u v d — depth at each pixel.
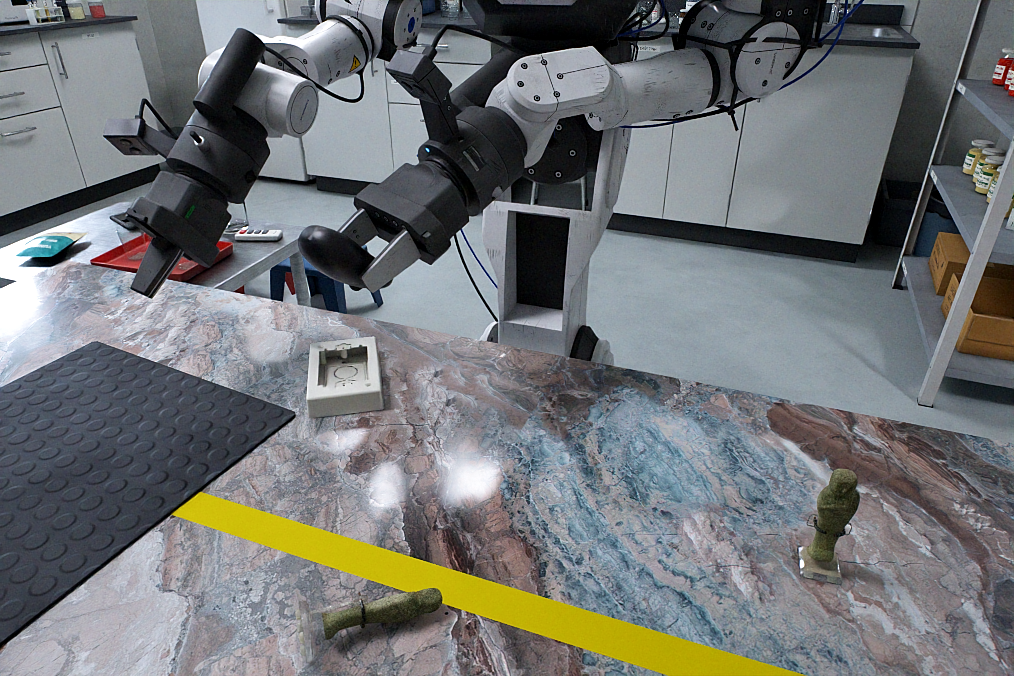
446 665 0.479
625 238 3.145
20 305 0.974
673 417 0.733
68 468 0.658
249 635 0.500
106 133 0.726
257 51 0.704
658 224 3.142
